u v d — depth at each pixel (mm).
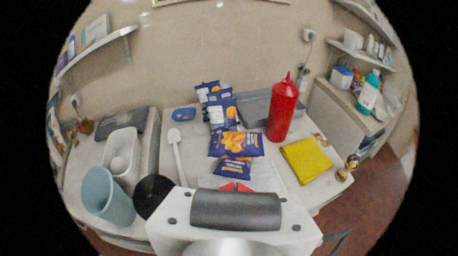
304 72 760
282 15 566
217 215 78
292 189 383
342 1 410
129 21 409
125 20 397
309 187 381
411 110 817
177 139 480
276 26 602
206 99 554
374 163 1271
